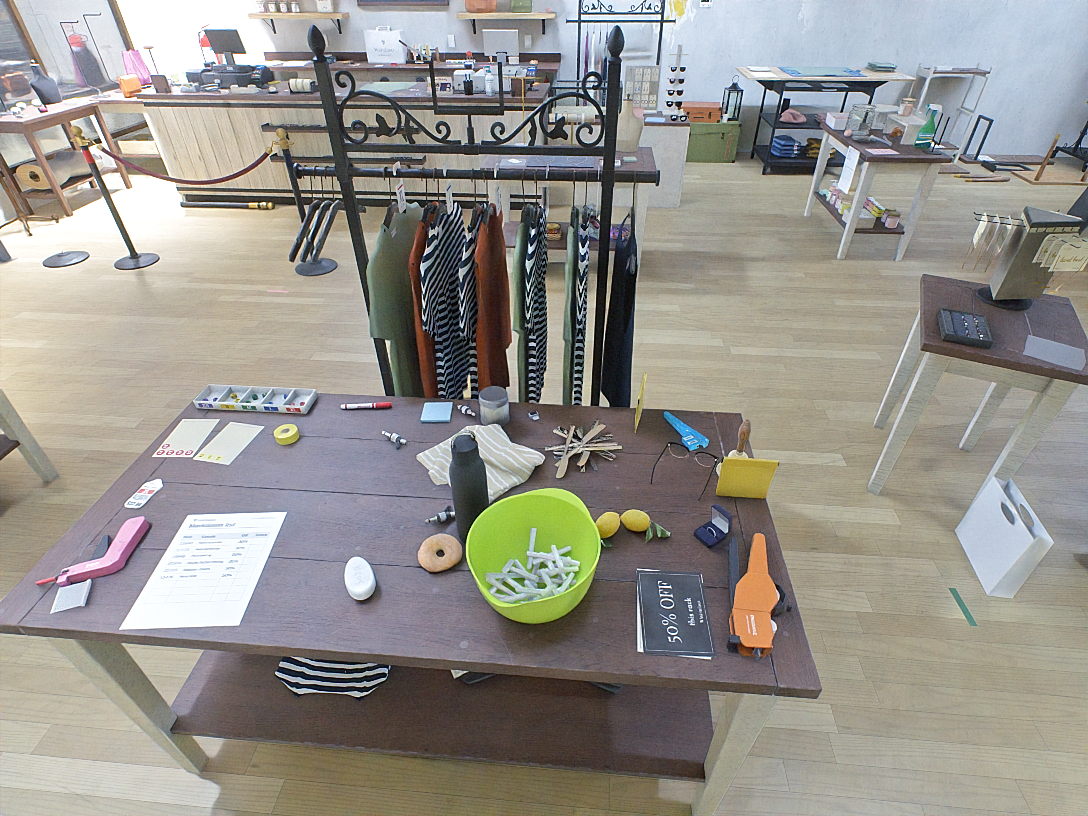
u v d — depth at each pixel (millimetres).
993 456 2601
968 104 6365
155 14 6500
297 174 1623
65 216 5174
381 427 1517
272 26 6468
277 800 1541
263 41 6572
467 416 1552
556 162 3664
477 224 1731
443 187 5133
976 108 6066
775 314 3664
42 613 1084
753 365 3200
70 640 1159
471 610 1085
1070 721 1692
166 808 1528
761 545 1164
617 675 991
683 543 1208
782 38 6142
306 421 1538
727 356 3275
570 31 6265
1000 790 1552
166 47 6694
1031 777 1576
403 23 6351
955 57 6115
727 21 6093
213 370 3187
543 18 6015
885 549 2191
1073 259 1927
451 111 1501
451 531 1237
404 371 1846
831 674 1807
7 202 5100
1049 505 2365
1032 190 5630
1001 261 2185
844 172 4187
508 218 4297
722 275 4127
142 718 1380
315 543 1213
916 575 2098
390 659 1024
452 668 1025
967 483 2467
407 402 1603
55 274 4195
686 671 989
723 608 1086
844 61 6220
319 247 1586
